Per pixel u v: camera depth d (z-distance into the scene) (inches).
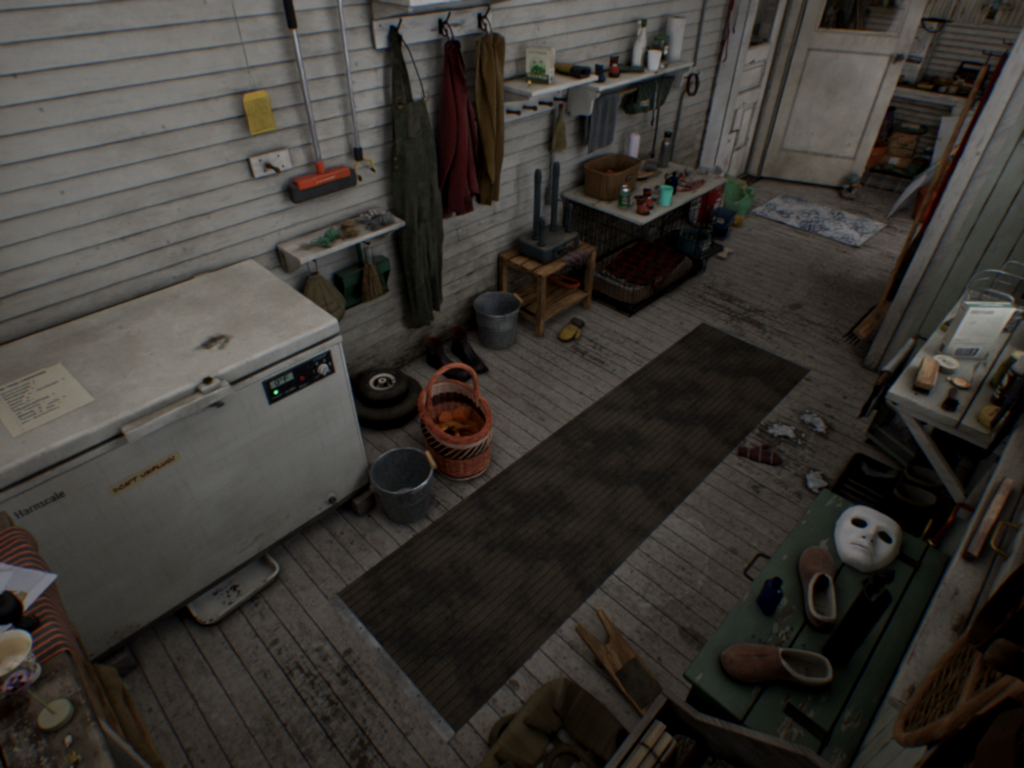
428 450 107.50
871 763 48.02
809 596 65.98
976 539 49.62
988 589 47.05
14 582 50.45
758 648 61.04
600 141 137.79
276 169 87.06
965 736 22.87
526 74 114.13
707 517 99.39
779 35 194.74
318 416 83.83
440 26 99.28
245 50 81.00
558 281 145.25
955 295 113.40
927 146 229.98
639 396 123.22
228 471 76.99
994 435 68.25
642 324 144.47
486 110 110.56
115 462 65.53
